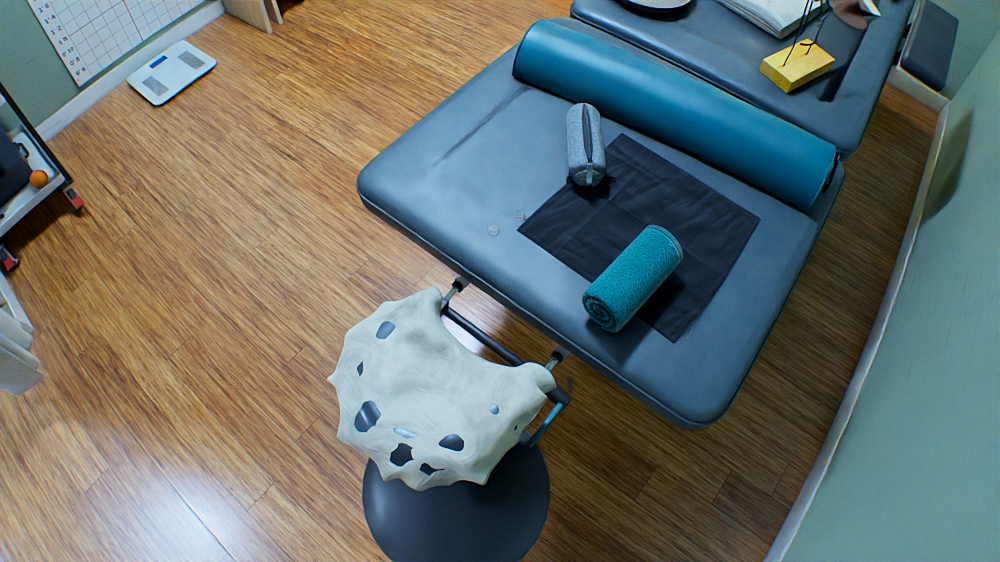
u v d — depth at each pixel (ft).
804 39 3.888
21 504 4.032
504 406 2.496
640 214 3.010
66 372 4.708
